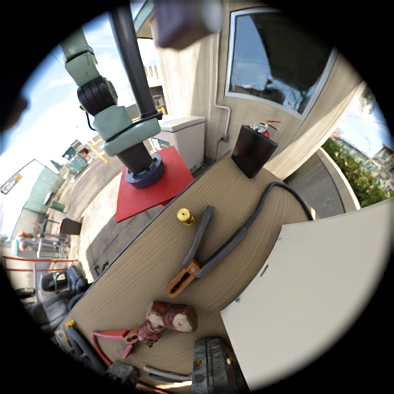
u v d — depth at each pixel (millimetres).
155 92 6162
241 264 93
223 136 819
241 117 548
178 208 146
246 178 173
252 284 69
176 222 134
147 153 222
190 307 57
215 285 81
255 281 70
